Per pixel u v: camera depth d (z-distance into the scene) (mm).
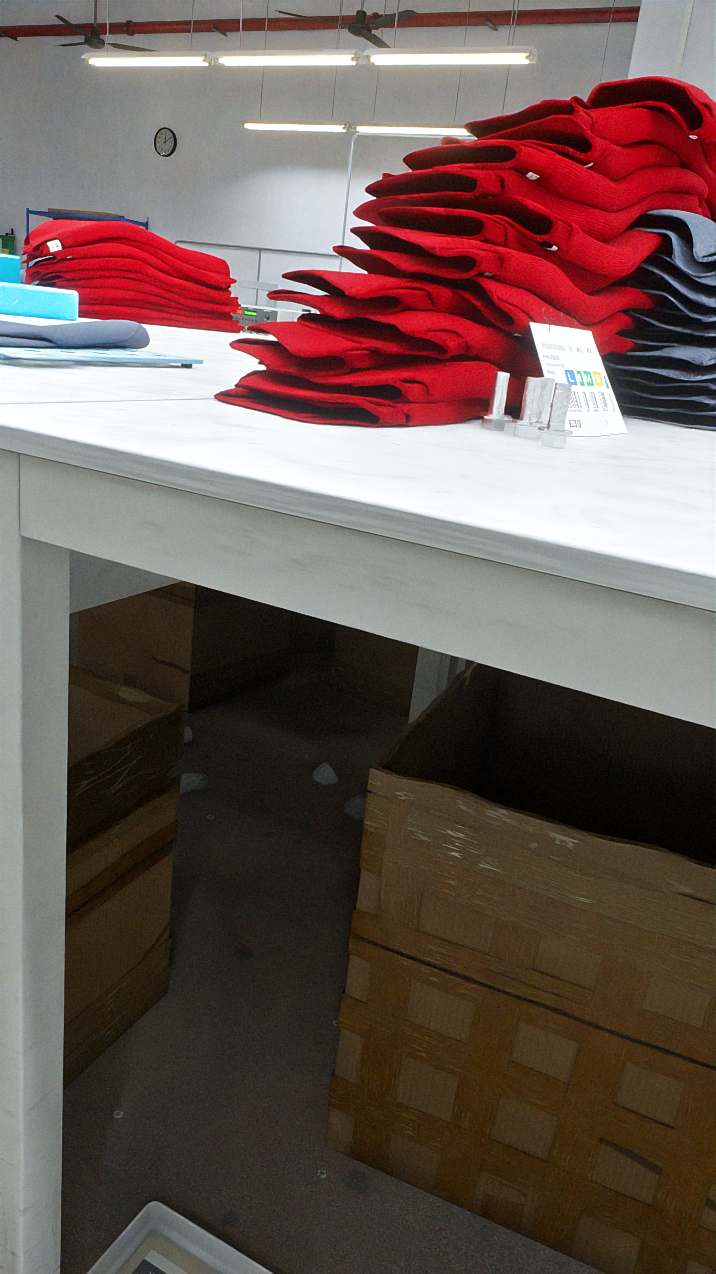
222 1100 1220
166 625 2318
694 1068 942
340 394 786
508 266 949
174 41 10281
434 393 875
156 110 10588
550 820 931
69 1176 1090
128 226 2728
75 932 1145
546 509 520
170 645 2325
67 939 1133
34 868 733
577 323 1088
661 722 1433
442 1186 1110
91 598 935
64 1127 1153
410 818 996
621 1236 1031
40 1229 866
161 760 1223
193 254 2884
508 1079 1037
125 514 586
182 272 2858
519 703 1513
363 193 9683
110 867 1179
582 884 933
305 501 502
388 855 1019
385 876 1027
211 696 2400
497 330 969
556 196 1072
